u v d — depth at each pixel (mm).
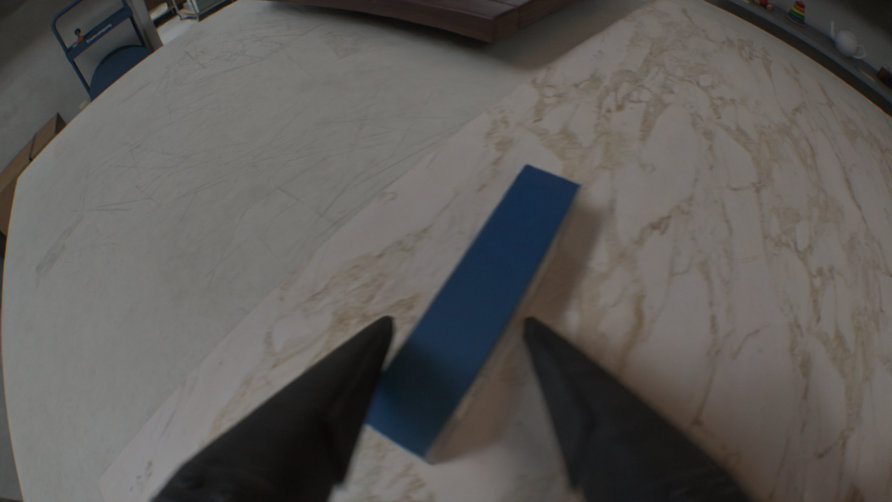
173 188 272
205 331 197
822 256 189
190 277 219
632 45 343
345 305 200
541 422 161
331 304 201
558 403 102
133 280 222
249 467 56
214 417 168
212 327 198
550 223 180
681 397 158
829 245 193
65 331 200
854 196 217
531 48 339
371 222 230
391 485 149
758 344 165
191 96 364
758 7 1155
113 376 180
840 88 334
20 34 829
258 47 411
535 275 169
